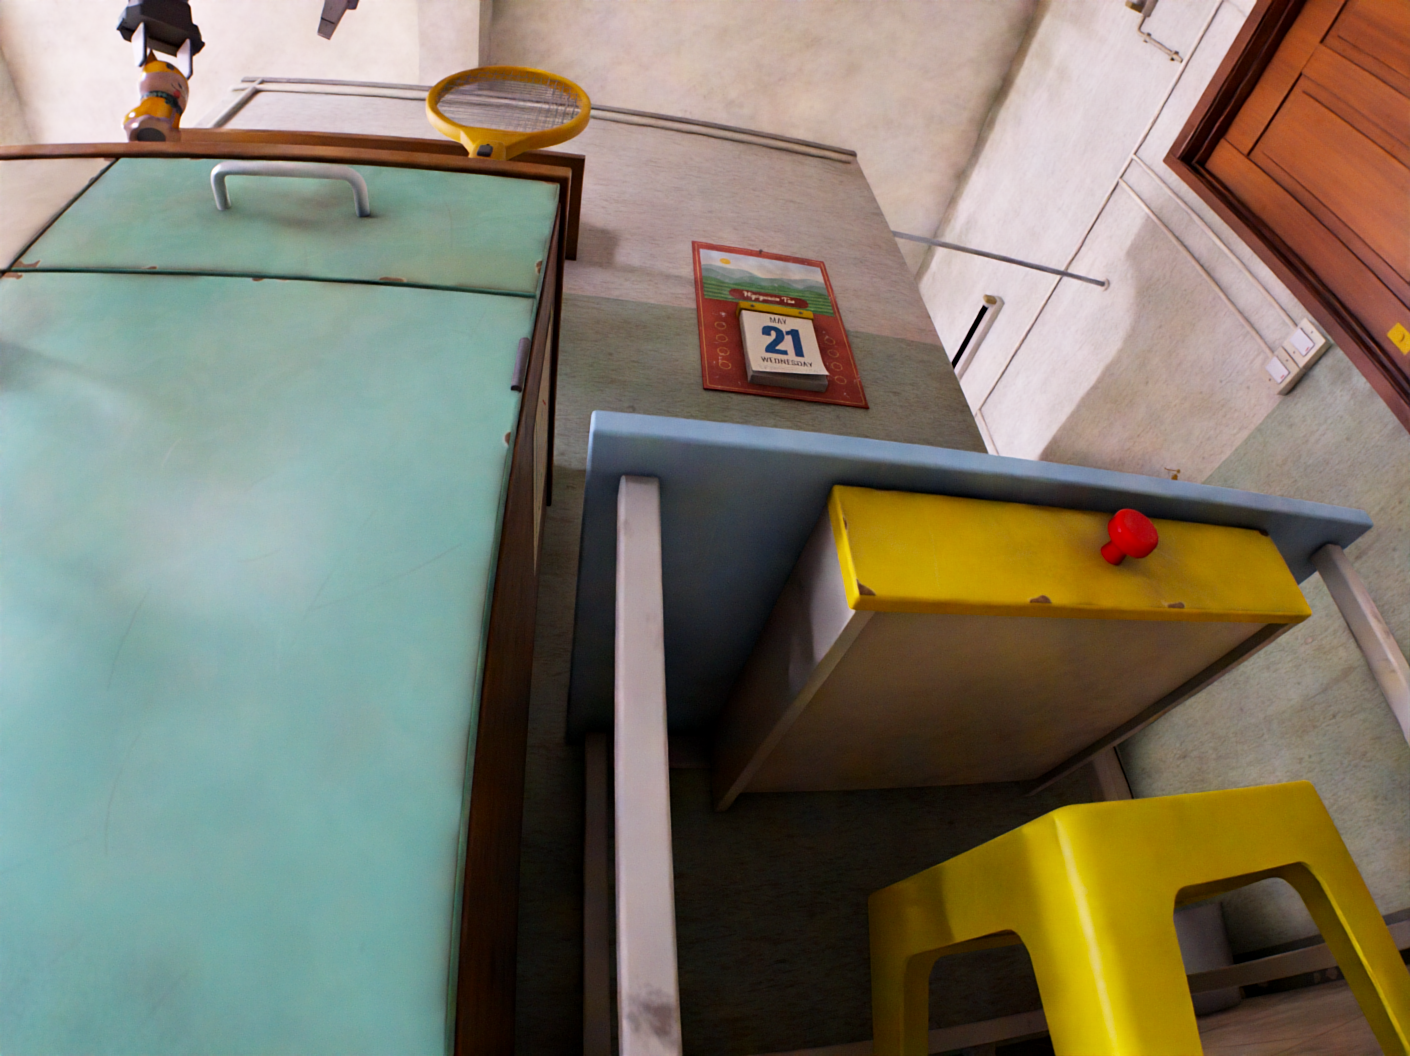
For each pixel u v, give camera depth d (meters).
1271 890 1.406
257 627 0.281
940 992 0.646
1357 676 1.277
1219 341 1.698
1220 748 1.621
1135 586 0.414
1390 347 1.288
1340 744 1.296
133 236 0.415
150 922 0.205
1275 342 1.523
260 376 0.365
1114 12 2.029
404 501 0.338
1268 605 0.436
